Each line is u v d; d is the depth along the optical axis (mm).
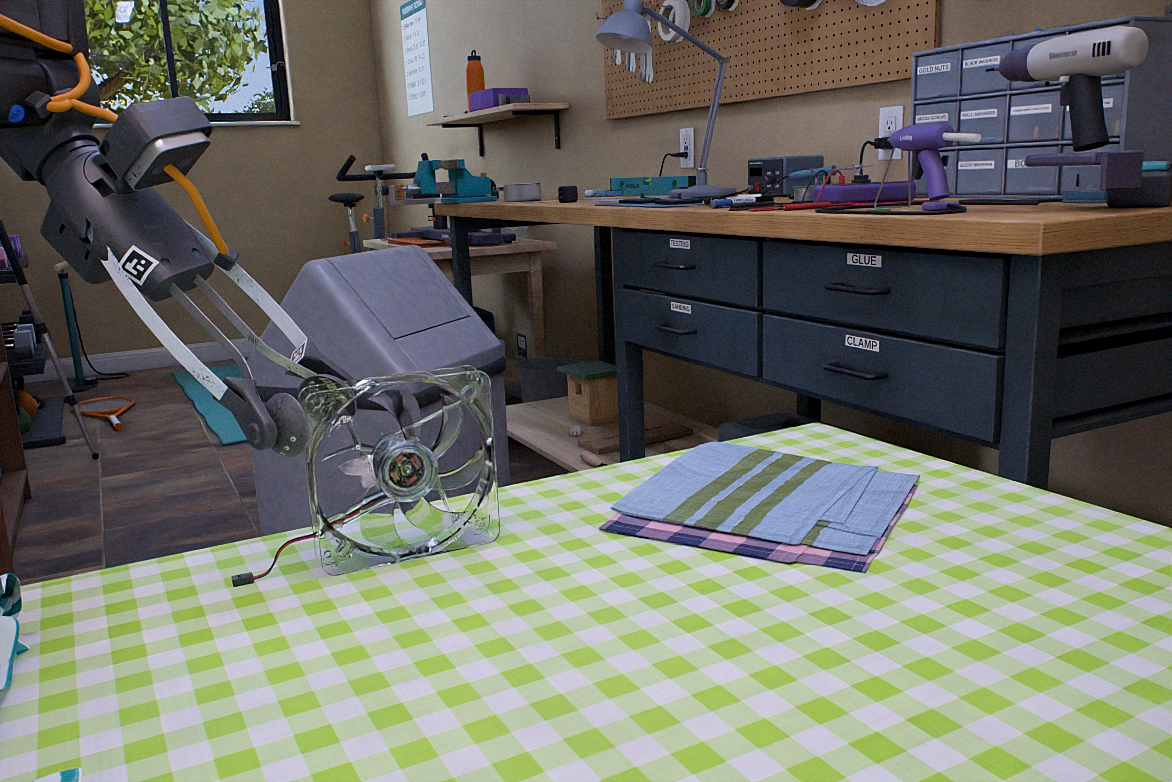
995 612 524
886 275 1363
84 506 3058
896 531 643
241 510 2958
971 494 707
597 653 498
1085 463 1809
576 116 3451
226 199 5388
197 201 582
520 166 3953
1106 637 492
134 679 492
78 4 597
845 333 1456
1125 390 1364
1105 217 1146
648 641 508
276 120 5501
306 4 5391
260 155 5426
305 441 580
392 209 5707
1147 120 1482
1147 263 1253
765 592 560
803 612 534
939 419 1312
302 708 458
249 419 573
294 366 621
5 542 2437
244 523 2843
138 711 461
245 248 5481
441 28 4552
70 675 499
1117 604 527
